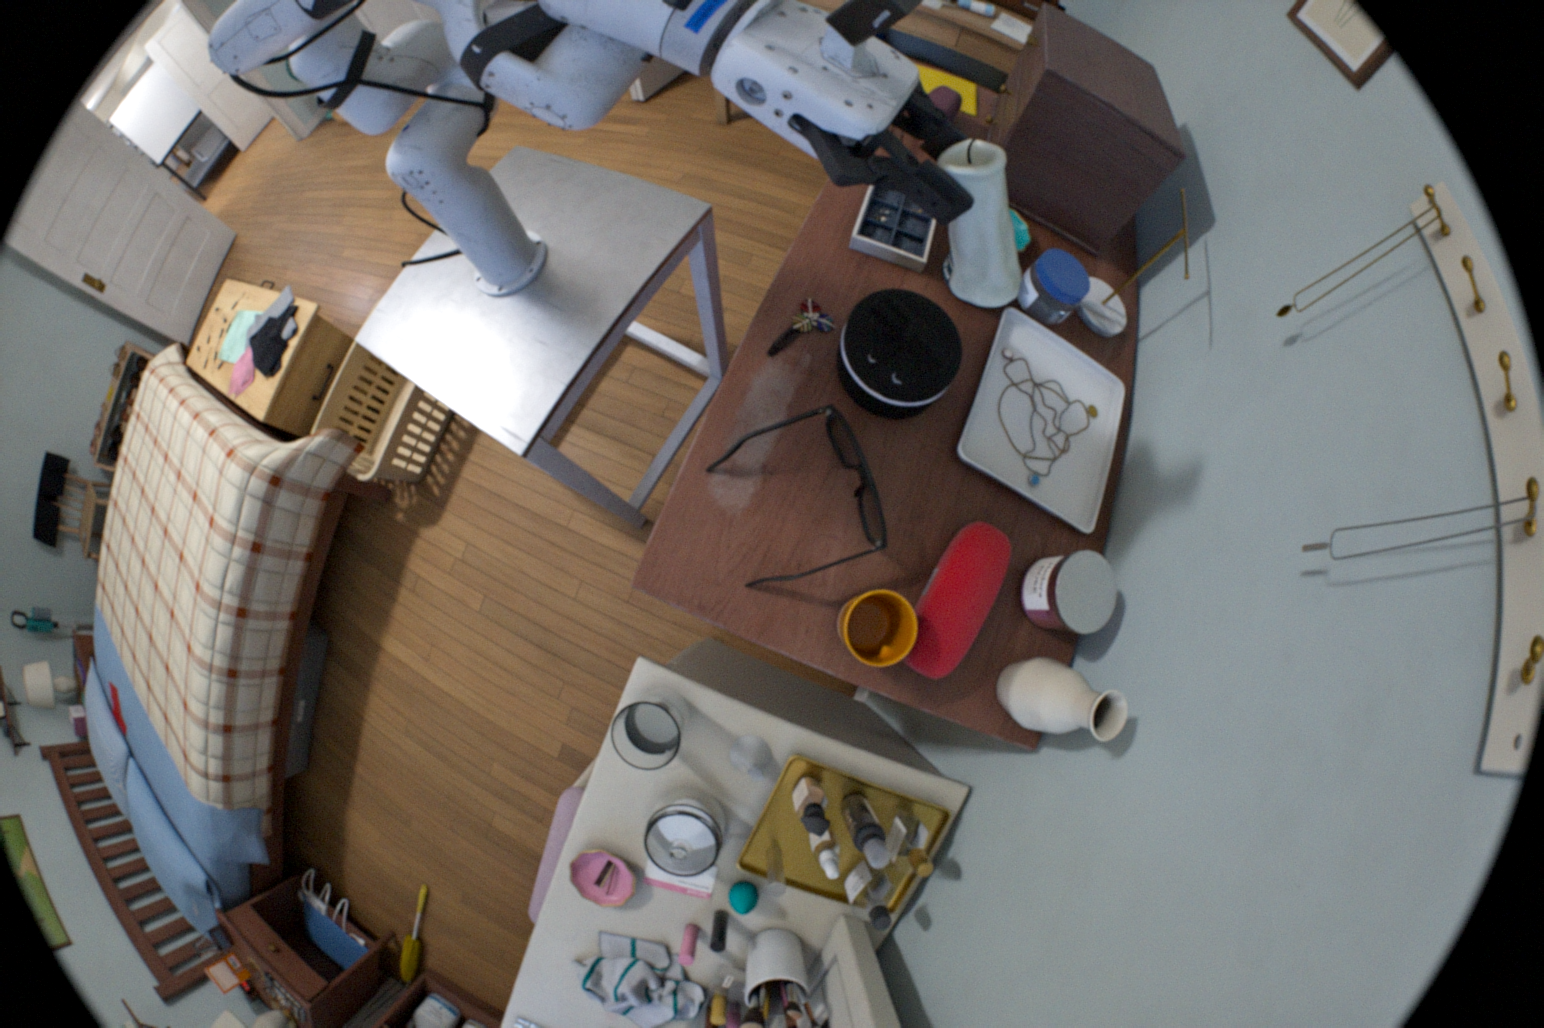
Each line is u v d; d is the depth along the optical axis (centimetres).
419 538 135.7
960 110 55.7
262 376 94.6
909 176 22.8
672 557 48.6
